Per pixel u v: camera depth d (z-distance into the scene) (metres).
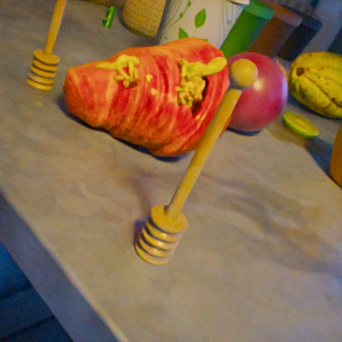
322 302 0.253
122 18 0.597
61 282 0.200
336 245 0.318
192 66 0.292
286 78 0.417
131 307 0.193
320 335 0.229
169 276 0.220
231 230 0.279
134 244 0.230
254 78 0.175
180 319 0.199
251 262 0.258
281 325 0.223
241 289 0.234
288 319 0.229
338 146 0.410
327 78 0.548
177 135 0.292
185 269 0.229
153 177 0.295
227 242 0.266
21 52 0.382
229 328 0.207
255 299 0.232
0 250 0.894
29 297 0.982
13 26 0.428
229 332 0.205
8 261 0.961
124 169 0.288
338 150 0.411
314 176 0.416
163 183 0.293
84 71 0.298
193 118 0.289
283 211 0.330
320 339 0.226
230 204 0.306
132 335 0.181
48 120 0.302
